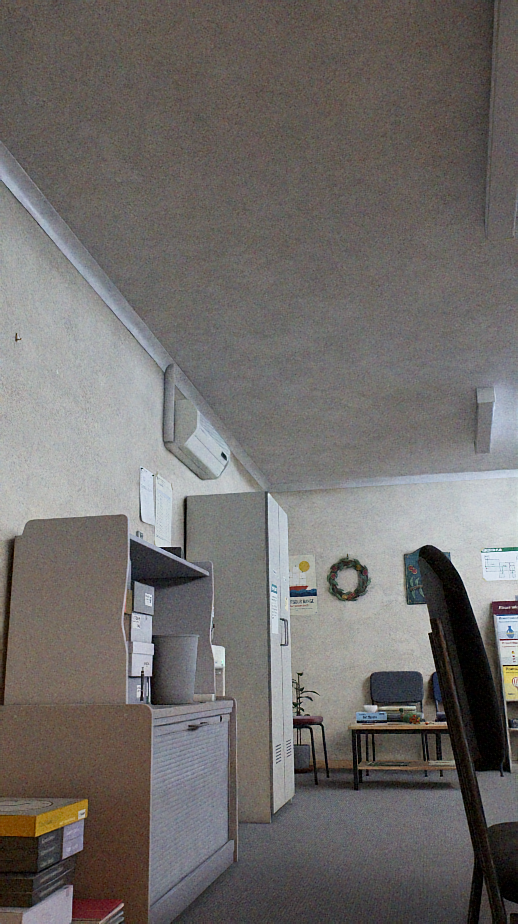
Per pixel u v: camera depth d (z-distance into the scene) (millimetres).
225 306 4060
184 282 3809
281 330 4349
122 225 3325
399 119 2722
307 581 7503
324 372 4954
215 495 4937
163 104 2633
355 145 2851
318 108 2663
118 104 2629
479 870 1549
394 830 4107
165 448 4668
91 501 3534
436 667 1657
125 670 2579
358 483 7642
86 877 2416
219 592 4771
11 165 2912
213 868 3119
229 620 4715
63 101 2612
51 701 2601
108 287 3819
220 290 3892
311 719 6099
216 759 3360
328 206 3216
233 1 2238
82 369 3535
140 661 2962
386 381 5122
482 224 3362
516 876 1177
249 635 4668
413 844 3754
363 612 7329
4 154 2855
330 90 2583
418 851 3600
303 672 7295
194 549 4873
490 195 2983
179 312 4117
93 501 3556
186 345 4523
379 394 5354
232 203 3185
